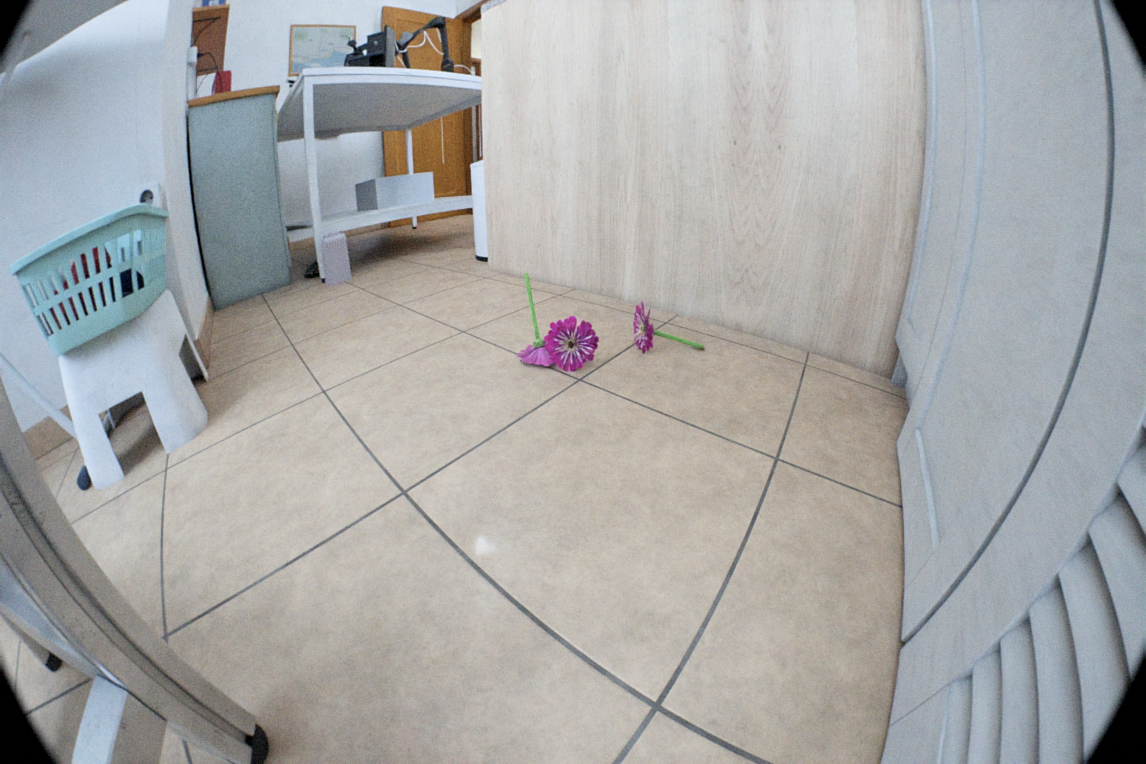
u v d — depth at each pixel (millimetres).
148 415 458
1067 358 80
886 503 333
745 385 594
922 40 329
